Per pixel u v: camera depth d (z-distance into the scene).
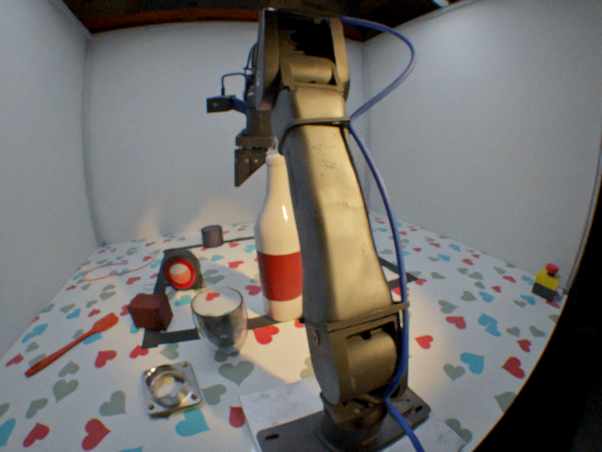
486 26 0.424
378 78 0.979
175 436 0.186
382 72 0.942
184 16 0.684
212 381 0.283
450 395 0.236
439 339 0.348
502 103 0.493
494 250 0.635
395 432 0.183
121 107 0.668
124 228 0.819
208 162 0.903
